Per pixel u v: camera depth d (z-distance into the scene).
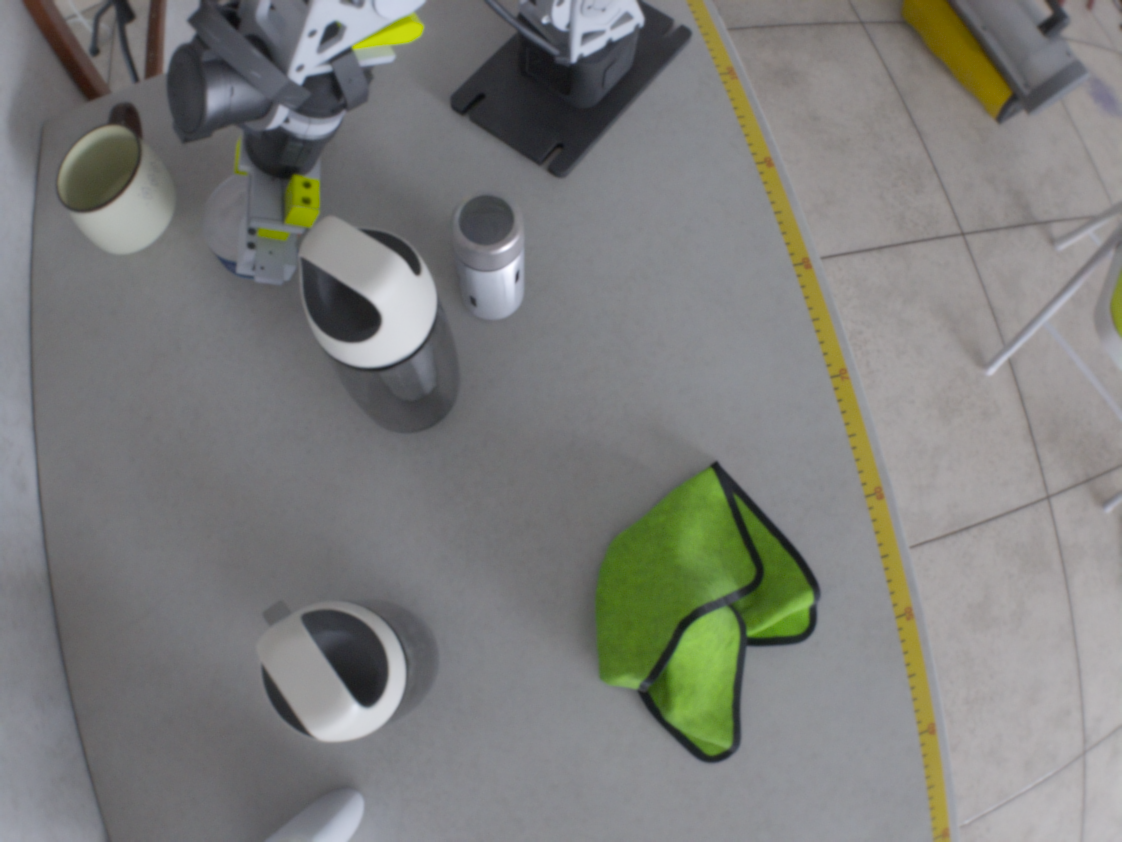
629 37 0.651
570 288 0.674
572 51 0.622
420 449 0.644
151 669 0.602
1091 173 1.627
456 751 0.593
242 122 0.476
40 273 0.677
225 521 0.630
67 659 0.601
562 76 0.672
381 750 0.593
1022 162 1.620
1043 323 1.349
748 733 0.597
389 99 0.715
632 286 0.675
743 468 0.643
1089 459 1.464
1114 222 1.598
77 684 0.597
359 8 0.434
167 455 0.641
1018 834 1.290
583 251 0.681
